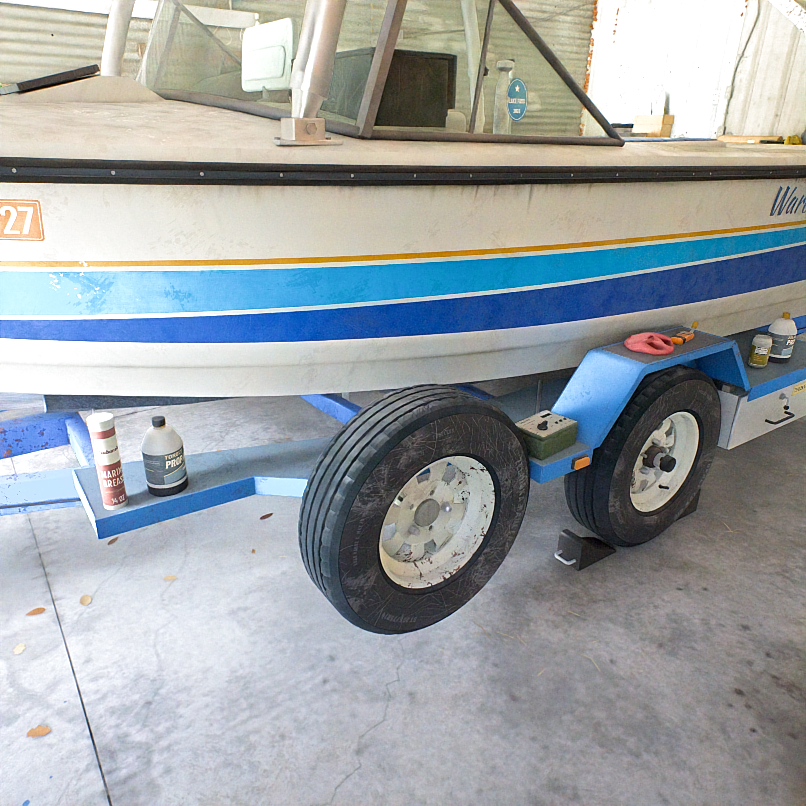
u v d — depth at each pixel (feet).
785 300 8.929
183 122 4.634
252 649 6.080
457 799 4.768
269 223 4.540
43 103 5.059
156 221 4.274
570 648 6.137
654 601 6.761
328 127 4.818
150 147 3.997
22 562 7.255
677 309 7.308
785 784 4.935
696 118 21.194
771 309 8.889
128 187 4.051
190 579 6.998
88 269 4.396
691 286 7.251
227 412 11.031
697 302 7.458
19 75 14.653
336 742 5.185
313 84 4.294
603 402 6.398
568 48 23.308
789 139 18.221
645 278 6.736
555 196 5.549
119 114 4.733
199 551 7.453
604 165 5.696
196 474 5.690
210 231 4.437
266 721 5.360
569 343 6.773
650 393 6.656
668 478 7.728
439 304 5.572
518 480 5.737
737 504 8.522
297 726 5.318
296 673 5.821
